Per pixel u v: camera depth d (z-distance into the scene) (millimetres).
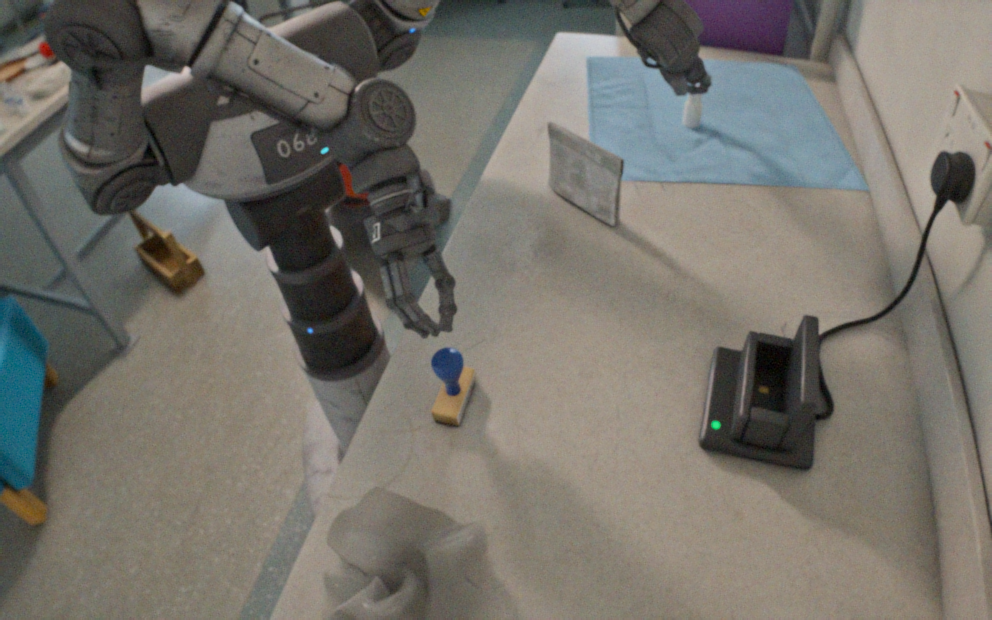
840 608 402
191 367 1761
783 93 924
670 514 469
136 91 459
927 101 602
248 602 1270
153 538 1376
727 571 432
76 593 1262
